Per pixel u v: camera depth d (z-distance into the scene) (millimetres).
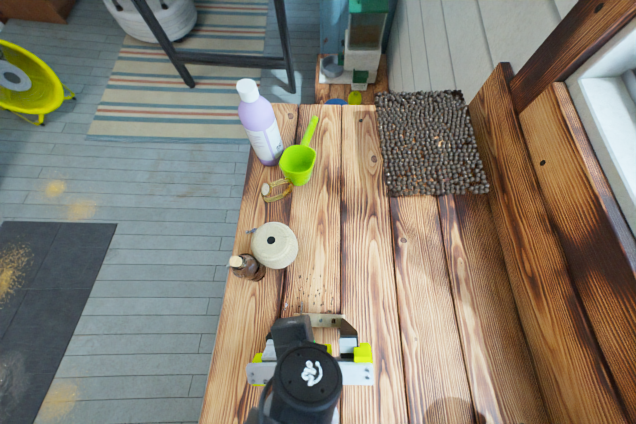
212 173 1477
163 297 1219
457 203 451
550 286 335
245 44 1875
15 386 1098
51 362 1125
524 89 398
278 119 524
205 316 1186
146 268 1271
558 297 324
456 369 356
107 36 1888
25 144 1542
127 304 1210
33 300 1217
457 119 431
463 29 623
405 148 410
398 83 1185
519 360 361
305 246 422
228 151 1535
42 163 1496
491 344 368
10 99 1516
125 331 1167
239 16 1984
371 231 432
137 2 1284
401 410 339
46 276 1257
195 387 1085
